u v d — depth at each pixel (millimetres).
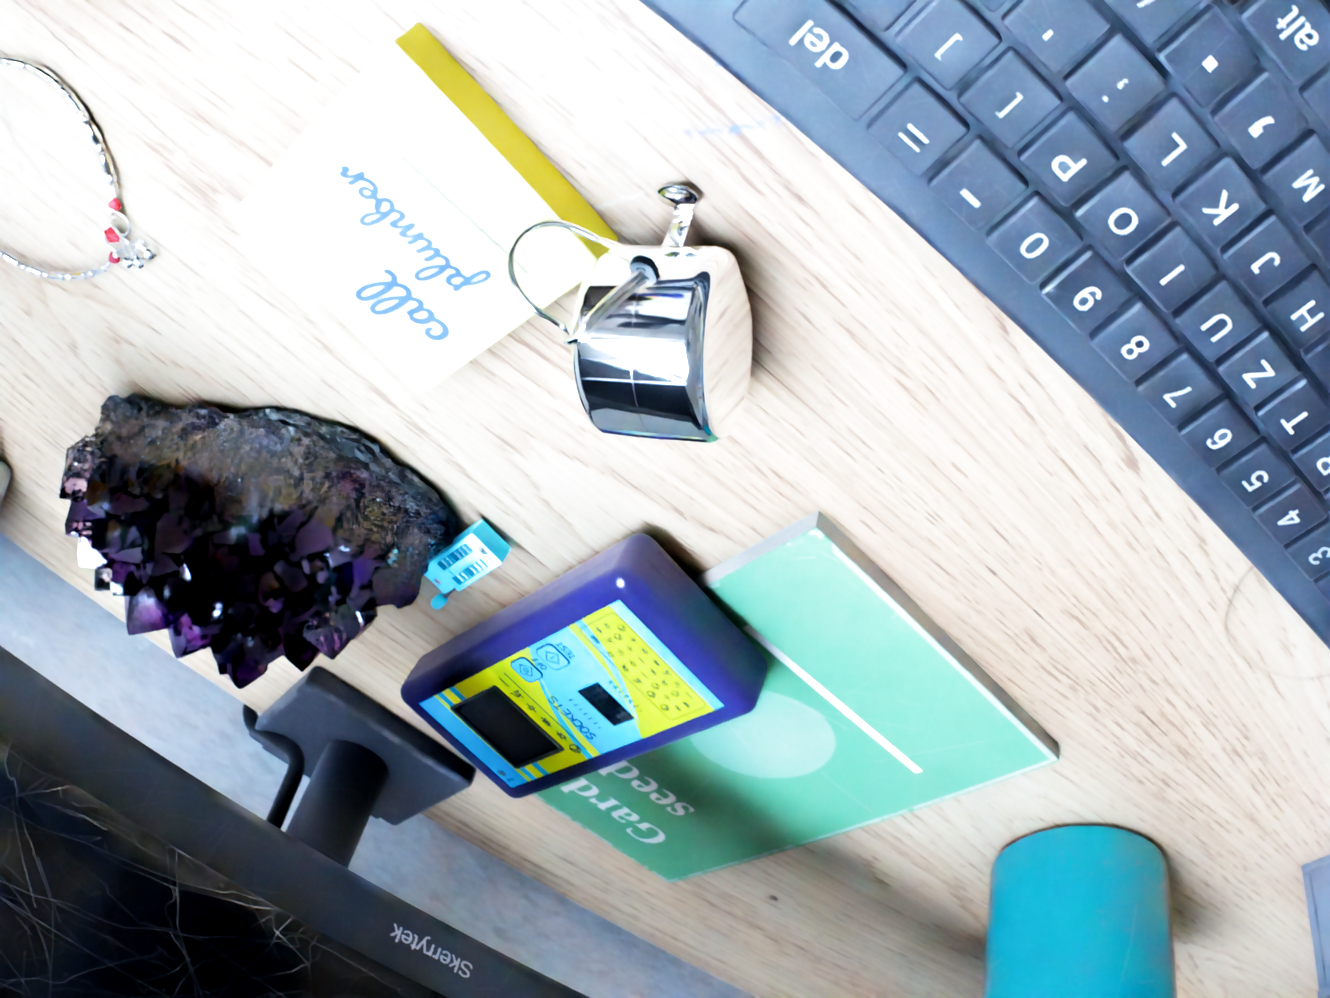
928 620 336
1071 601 320
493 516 351
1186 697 338
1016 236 222
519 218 253
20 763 226
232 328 319
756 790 415
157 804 247
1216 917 435
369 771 449
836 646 346
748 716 382
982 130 212
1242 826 383
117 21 251
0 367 357
